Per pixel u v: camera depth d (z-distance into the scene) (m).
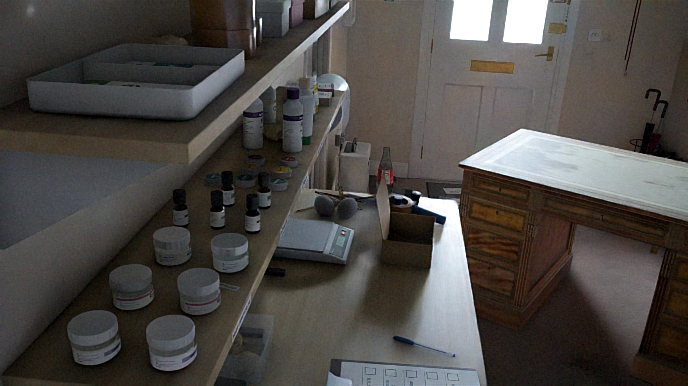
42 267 0.796
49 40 0.771
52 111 0.667
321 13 1.653
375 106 4.849
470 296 1.663
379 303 1.611
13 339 0.746
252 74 0.906
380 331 1.495
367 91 4.813
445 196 4.666
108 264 0.975
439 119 4.832
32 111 0.674
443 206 2.230
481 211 3.031
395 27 4.617
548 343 2.983
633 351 2.953
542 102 4.699
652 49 4.478
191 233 1.089
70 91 0.656
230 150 1.520
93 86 0.652
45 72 0.698
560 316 3.209
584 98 4.654
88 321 0.752
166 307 0.870
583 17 4.451
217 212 1.091
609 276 3.629
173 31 1.178
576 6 4.414
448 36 4.599
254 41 1.020
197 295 0.837
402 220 1.973
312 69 3.486
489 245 3.056
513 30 4.550
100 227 0.946
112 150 0.605
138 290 0.847
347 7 2.028
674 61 4.491
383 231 1.804
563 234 3.413
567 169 2.977
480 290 3.149
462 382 1.328
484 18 4.541
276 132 1.592
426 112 4.823
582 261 3.791
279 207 1.211
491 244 3.048
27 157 0.649
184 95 0.650
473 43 4.598
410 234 1.985
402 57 4.691
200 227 1.113
